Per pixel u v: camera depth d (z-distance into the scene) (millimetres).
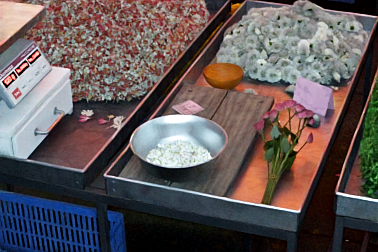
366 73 2996
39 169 2112
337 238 1909
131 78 2478
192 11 2819
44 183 2132
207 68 2574
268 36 2682
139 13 2629
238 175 2149
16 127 2132
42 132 2210
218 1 3081
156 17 2671
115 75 2462
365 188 1923
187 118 2177
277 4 3004
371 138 1884
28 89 2169
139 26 2599
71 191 2114
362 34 2795
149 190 2025
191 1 2914
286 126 2363
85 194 2103
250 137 2230
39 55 2246
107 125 2376
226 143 2061
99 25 2524
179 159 2110
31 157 2231
